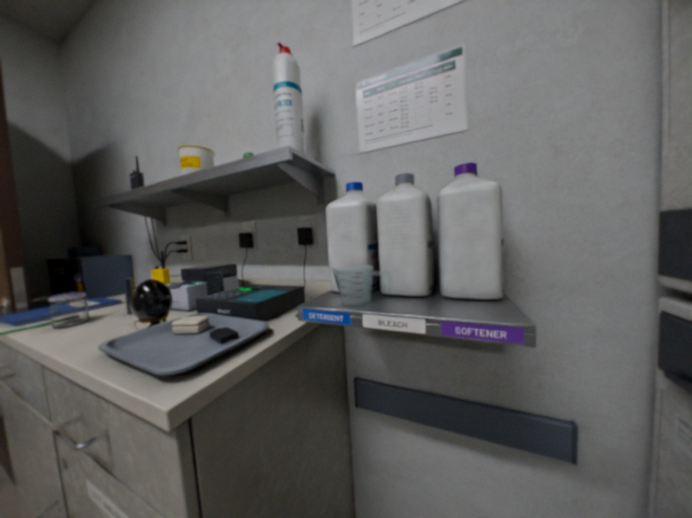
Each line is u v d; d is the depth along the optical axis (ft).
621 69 1.492
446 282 1.521
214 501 1.081
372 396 2.361
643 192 1.497
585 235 1.636
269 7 2.584
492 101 1.801
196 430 1.017
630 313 1.568
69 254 4.455
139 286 1.711
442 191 1.507
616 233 1.567
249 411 1.291
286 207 2.700
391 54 2.084
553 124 1.660
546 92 1.661
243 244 2.849
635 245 1.533
